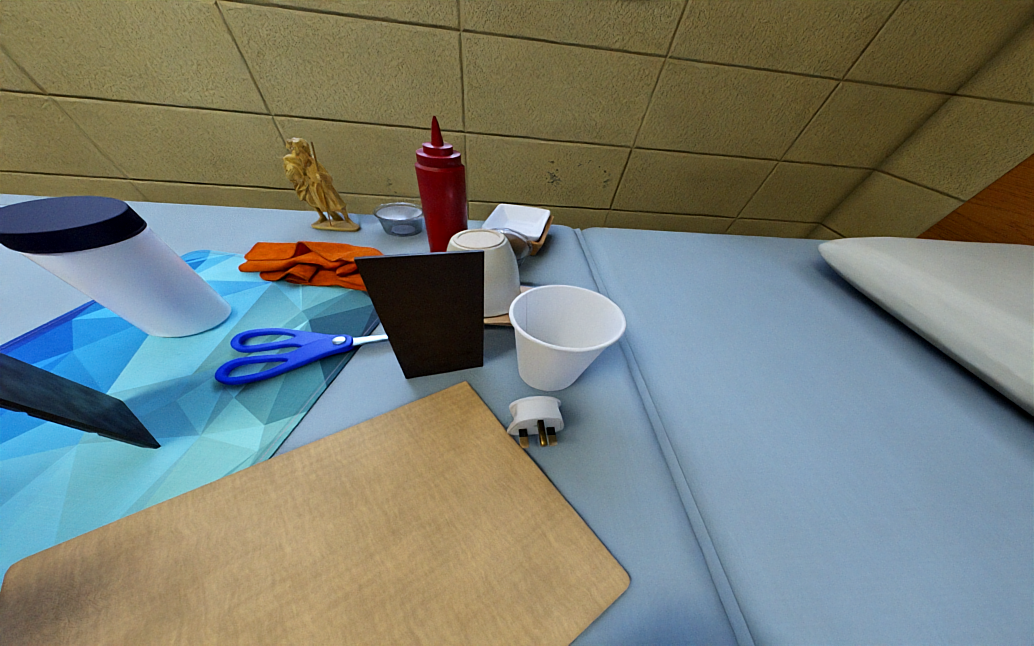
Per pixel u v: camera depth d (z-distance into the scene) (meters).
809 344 0.409
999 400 0.367
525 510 0.230
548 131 0.773
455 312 0.246
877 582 0.221
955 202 0.752
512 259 0.317
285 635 0.172
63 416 0.185
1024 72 0.659
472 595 0.193
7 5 0.551
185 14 0.573
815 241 0.665
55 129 0.708
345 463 0.242
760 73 0.701
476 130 0.762
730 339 0.402
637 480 0.258
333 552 0.201
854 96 0.750
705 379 0.347
